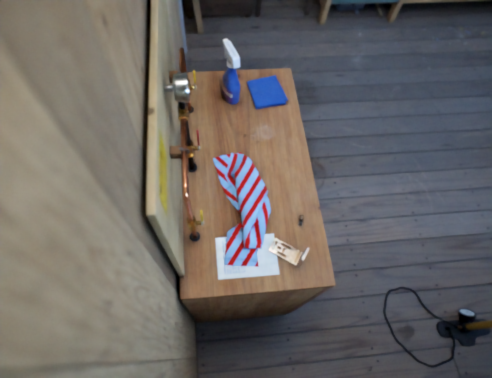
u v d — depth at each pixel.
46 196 0.252
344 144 2.205
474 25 2.736
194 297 1.003
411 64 2.529
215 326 1.716
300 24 2.660
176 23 1.818
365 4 2.798
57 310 0.257
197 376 1.592
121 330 0.421
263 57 2.496
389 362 1.676
